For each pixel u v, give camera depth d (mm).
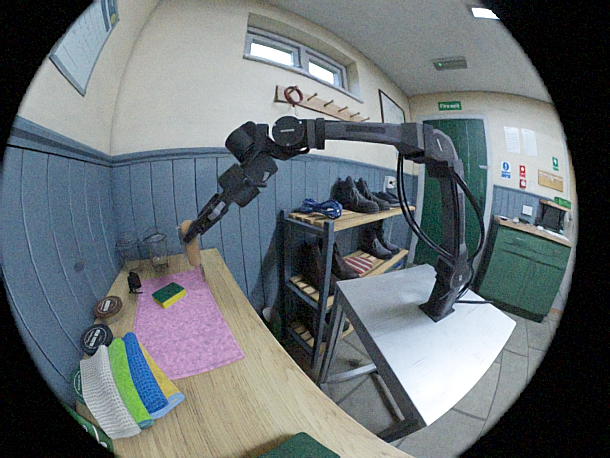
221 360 221
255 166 291
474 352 138
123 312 265
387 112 1363
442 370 147
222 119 661
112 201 459
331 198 1096
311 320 976
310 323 977
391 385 184
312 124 261
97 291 261
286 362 232
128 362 129
